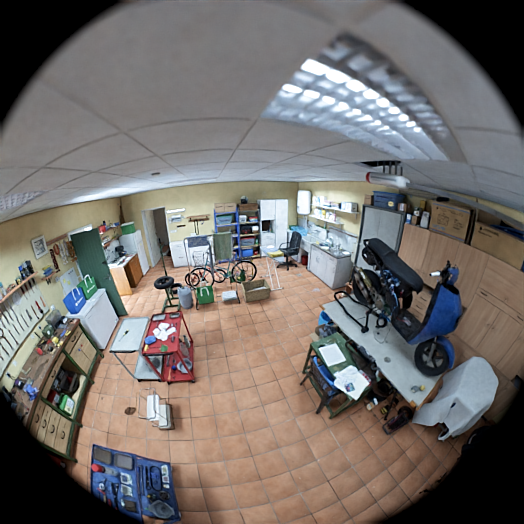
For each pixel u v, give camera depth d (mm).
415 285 1148
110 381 1453
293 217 6256
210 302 3455
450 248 1324
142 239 4863
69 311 1535
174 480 517
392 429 839
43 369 535
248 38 148
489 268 753
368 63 211
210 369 2060
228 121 614
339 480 539
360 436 977
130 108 311
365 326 1689
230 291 3764
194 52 168
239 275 4407
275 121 645
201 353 2323
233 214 5562
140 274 4431
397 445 672
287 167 2209
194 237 2962
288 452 975
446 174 780
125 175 1346
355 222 3588
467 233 1121
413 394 808
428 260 1690
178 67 206
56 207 1501
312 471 717
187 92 330
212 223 5457
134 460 375
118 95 220
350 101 398
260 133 809
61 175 540
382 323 1516
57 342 953
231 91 367
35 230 1033
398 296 1367
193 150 1061
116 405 1151
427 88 148
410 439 654
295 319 3081
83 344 1441
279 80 313
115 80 157
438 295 881
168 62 177
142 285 4163
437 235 1506
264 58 217
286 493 504
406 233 2029
